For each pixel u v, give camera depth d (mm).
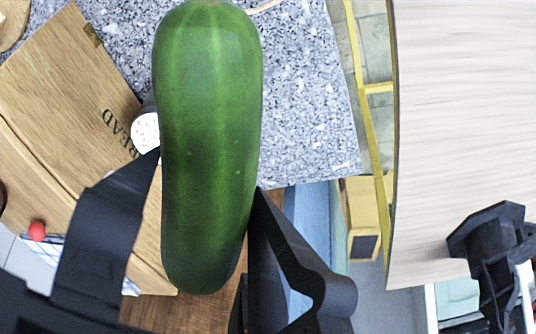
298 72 386
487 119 338
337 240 1103
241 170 122
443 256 613
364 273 2037
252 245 155
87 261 72
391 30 311
